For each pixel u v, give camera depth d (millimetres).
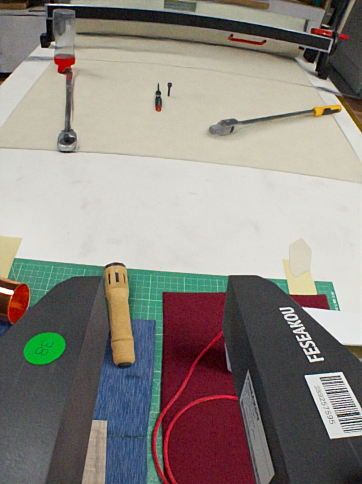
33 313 85
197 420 335
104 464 293
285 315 85
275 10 2107
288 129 752
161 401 345
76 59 903
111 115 705
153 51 990
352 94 3232
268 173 631
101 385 348
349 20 3335
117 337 360
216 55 1025
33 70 841
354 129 812
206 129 705
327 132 773
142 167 600
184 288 444
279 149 689
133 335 392
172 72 889
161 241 495
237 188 591
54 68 852
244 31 919
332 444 51
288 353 72
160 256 477
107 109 721
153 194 558
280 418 57
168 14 889
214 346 394
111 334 371
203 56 1004
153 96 781
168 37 1066
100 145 629
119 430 319
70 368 68
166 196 558
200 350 389
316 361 70
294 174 640
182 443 317
